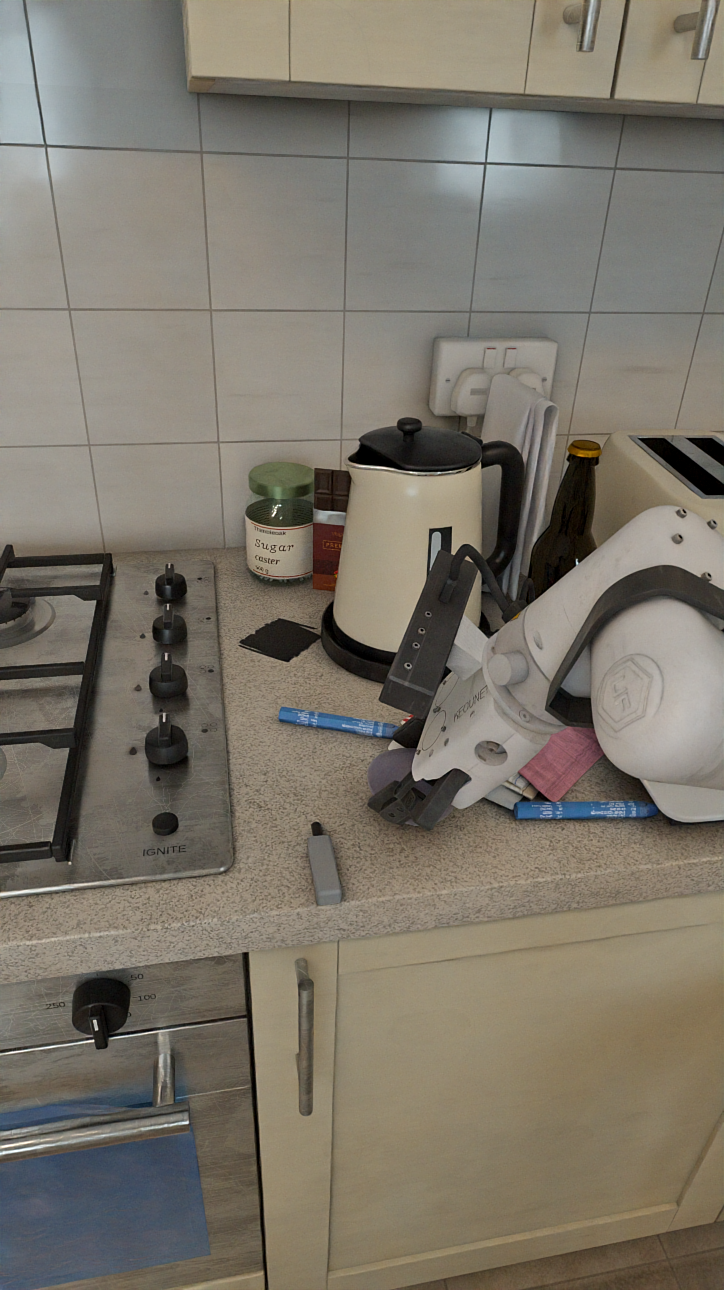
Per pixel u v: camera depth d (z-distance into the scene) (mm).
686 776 376
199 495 1019
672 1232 1225
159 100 797
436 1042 755
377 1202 905
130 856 606
